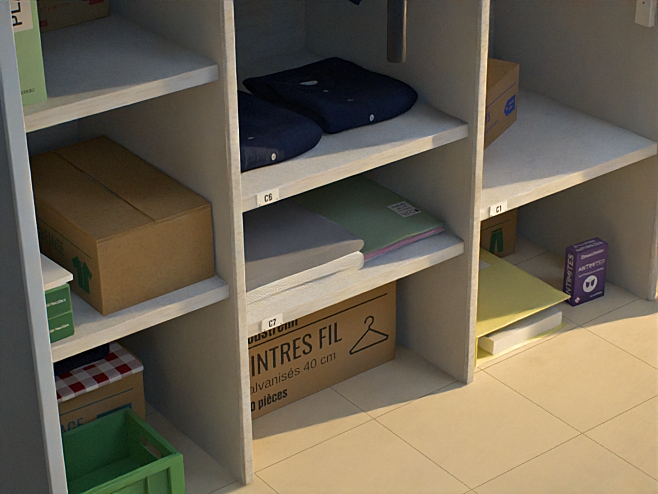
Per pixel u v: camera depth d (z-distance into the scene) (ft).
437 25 9.392
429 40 9.502
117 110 9.201
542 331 10.884
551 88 11.460
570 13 11.053
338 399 10.167
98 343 8.251
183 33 8.248
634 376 10.381
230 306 8.758
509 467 9.460
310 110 9.481
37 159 9.089
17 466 7.019
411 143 9.175
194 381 9.459
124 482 8.756
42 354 6.379
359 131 9.329
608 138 10.797
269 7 10.336
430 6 9.392
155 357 9.834
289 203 9.842
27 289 6.208
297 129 8.990
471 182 9.585
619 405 10.065
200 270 8.674
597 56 10.958
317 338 10.042
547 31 11.309
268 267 9.058
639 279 11.298
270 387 9.941
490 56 11.881
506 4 11.592
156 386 9.959
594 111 11.153
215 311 8.934
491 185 10.121
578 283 11.163
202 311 9.074
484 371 10.459
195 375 9.421
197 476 9.413
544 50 11.397
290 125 9.063
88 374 9.187
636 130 10.859
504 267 11.272
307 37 10.615
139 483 8.879
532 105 11.365
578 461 9.509
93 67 8.009
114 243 8.216
